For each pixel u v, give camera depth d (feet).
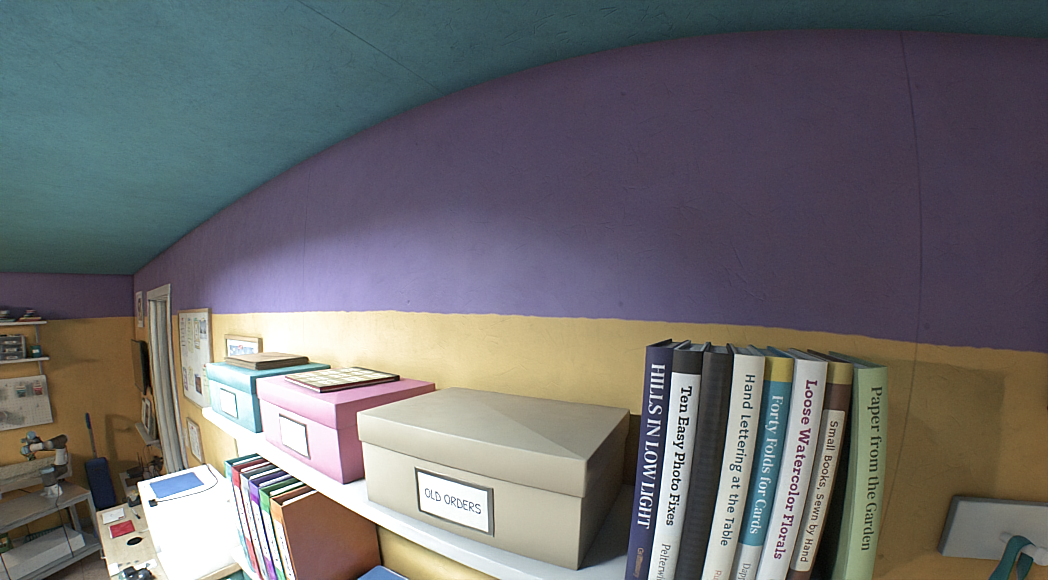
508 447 1.102
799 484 0.765
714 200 1.429
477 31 1.395
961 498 1.042
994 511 0.956
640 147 1.531
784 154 1.278
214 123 1.781
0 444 4.775
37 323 5.320
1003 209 0.900
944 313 1.066
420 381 2.053
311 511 2.036
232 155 2.296
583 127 1.630
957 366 1.056
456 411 1.466
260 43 1.211
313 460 1.615
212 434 4.406
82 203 2.415
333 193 2.481
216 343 3.926
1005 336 0.950
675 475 0.903
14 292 4.983
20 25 0.621
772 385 0.803
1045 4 0.582
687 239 1.497
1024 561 0.824
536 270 1.811
